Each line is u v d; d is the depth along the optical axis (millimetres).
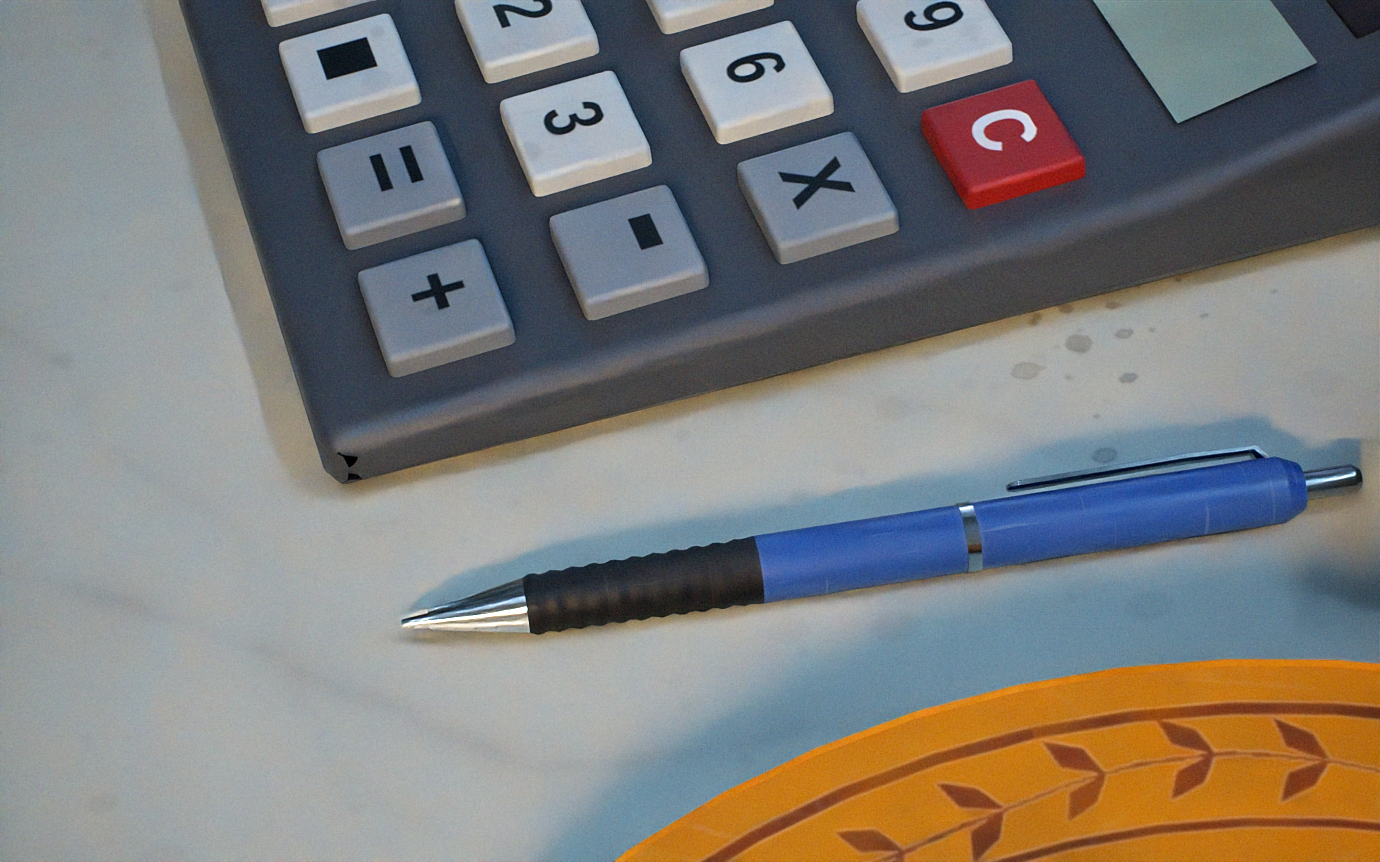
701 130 474
